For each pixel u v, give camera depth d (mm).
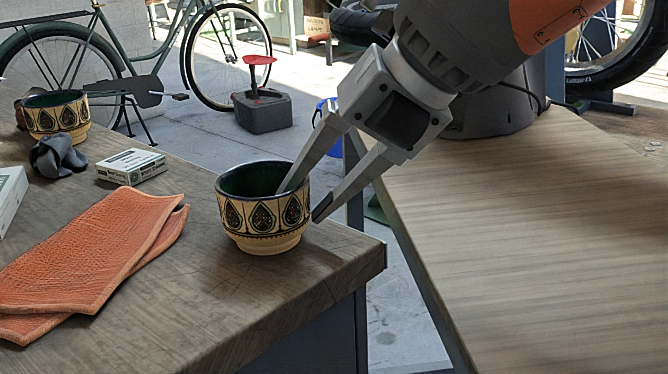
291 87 4442
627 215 685
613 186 755
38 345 453
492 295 559
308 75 4741
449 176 807
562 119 992
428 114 470
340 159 3118
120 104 3312
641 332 502
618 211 695
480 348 493
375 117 462
